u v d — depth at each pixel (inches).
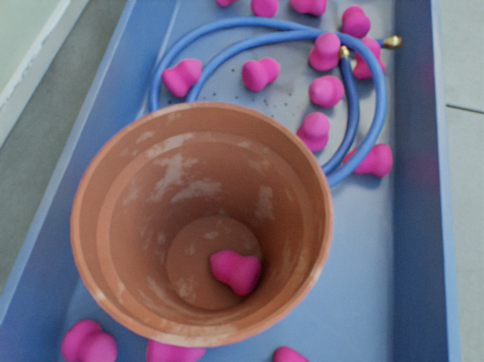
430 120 18.10
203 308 17.15
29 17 23.46
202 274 17.78
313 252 12.60
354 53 24.09
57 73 26.82
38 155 26.82
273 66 21.83
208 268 17.91
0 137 22.44
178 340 10.08
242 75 22.18
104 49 32.28
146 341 16.82
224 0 24.56
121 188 13.79
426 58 19.88
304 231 13.25
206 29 24.08
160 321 11.89
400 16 24.58
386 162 19.01
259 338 16.95
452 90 35.06
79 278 17.78
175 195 16.69
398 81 22.62
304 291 10.69
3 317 13.62
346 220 19.37
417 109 19.58
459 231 29.34
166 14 24.31
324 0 23.99
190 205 17.81
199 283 17.61
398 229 18.71
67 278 17.00
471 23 38.70
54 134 28.10
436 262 15.21
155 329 10.59
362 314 17.46
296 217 14.04
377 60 21.76
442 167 16.48
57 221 15.97
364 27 23.35
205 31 24.12
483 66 36.34
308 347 16.84
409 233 17.65
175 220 17.84
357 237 19.00
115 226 13.59
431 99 18.45
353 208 19.65
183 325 11.88
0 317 13.59
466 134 33.08
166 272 17.65
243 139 14.65
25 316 14.68
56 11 25.36
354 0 26.10
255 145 14.57
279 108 22.20
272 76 21.98
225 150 15.05
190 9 25.45
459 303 27.07
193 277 17.72
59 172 16.04
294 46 24.24
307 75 23.27
